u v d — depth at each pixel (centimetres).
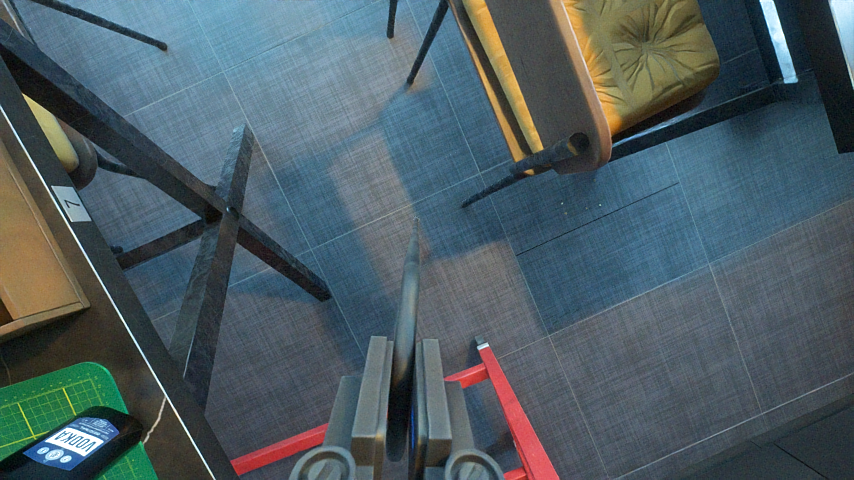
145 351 36.2
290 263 89.1
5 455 36.0
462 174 108.5
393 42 103.6
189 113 103.3
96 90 101.5
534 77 35.7
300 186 106.8
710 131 110.4
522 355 115.5
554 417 118.2
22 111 34.7
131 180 104.5
